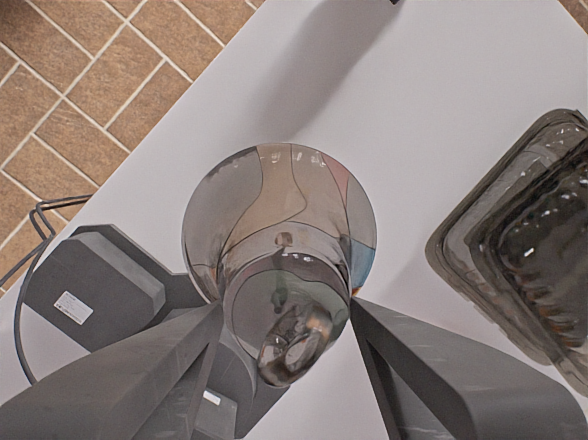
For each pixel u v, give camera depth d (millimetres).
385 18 430
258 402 464
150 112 1106
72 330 390
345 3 425
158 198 434
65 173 1108
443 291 476
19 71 1066
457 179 460
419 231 464
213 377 379
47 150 1096
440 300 477
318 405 481
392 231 461
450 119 450
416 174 455
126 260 418
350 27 429
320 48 429
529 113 457
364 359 128
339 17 426
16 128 1083
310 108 436
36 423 65
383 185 454
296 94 433
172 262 444
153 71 1093
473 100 450
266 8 419
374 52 434
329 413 484
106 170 1116
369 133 445
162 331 106
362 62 434
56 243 431
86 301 388
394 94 442
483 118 453
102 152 1109
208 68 422
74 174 1110
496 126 456
